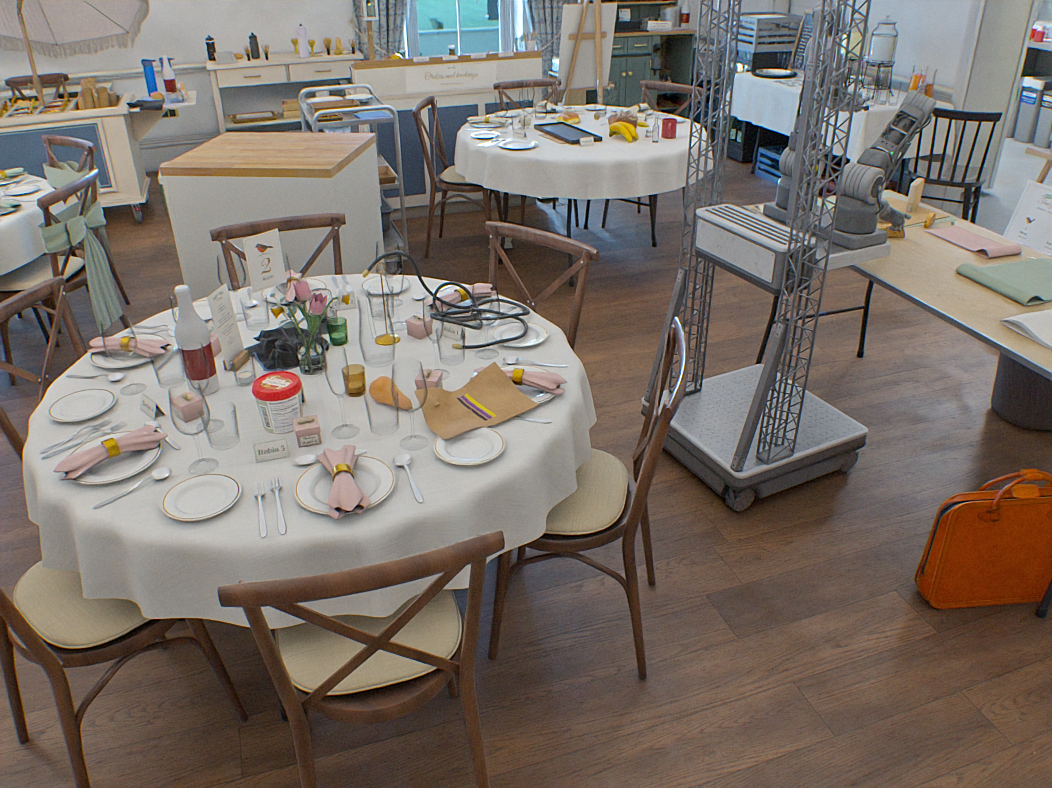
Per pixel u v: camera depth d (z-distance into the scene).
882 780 1.947
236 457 1.837
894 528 2.771
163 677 2.249
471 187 4.784
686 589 2.536
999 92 5.760
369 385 2.116
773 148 6.555
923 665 2.253
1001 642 2.317
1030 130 7.574
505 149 4.281
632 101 7.552
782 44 6.532
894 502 2.895
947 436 3.260
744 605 2.472
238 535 1.602
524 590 2.542
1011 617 2.400
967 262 2.837
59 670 1.669
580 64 5.952
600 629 2.397
